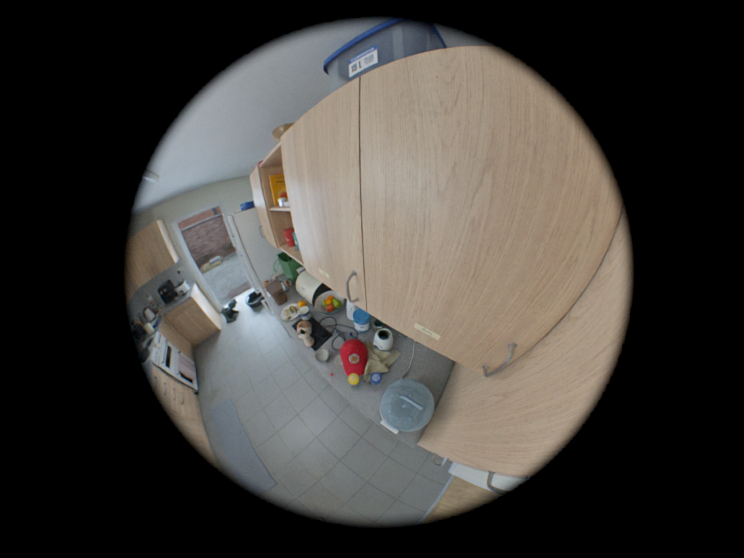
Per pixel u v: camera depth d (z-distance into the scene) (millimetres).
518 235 159
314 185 397
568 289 122
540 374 134
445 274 274
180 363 644
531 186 118
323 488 394
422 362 809
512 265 182
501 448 94
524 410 117
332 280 611
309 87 307
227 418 663
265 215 955
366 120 205
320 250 558
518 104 66
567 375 77
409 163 213
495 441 120
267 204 871
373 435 903
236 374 1159
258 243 1307
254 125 460
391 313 450
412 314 390
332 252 504
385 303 445
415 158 202
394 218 288
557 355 117
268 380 1232
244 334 1704
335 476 522
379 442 844
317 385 1306
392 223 297
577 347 82
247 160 1016
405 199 253
